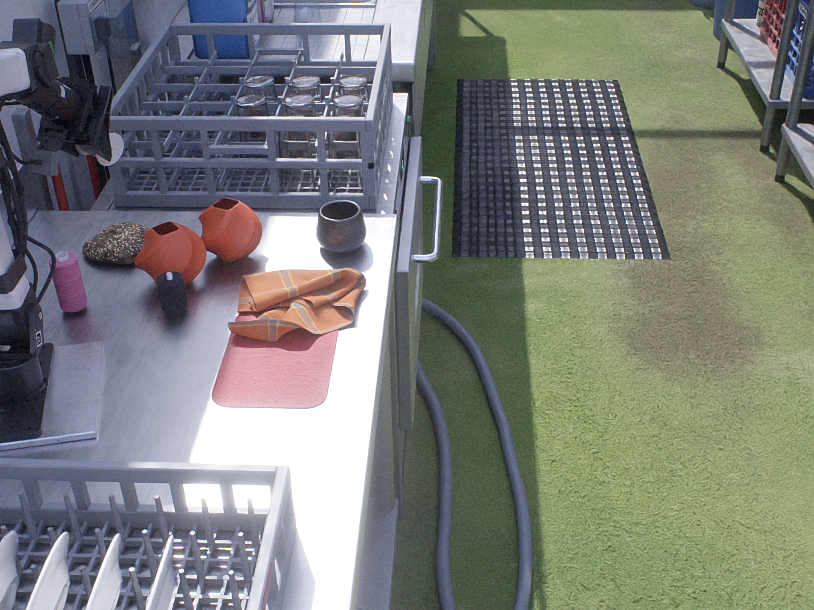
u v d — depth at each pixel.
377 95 1.938
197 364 1.489
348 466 1.311
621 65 4.728
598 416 2.737
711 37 5.005
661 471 2.564
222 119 1.859
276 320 1.518
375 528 2.157
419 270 2.417
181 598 1.131
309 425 1.377
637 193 3.717
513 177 3.831
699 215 3.597
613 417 2.733
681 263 3.345
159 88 2.150
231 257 1.673
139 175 2.055
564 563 2.328
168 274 1.567
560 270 3.322
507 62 4.776
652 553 2.347
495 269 3.332
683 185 3.778
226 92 2.355
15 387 1.377
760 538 2.379
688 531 2.400
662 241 3.448
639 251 3.394
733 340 3.002
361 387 1.441
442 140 4.113
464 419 2.736
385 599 2.005
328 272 1.633
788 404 2.765
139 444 1.351
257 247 1.751
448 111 4.339
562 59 4.797
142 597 1.095
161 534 1.187
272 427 1.375
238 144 2.005
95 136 1.566
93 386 1.432
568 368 2.907
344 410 1.401
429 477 2.559
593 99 4.400
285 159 1.907
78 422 1.370
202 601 1.132
